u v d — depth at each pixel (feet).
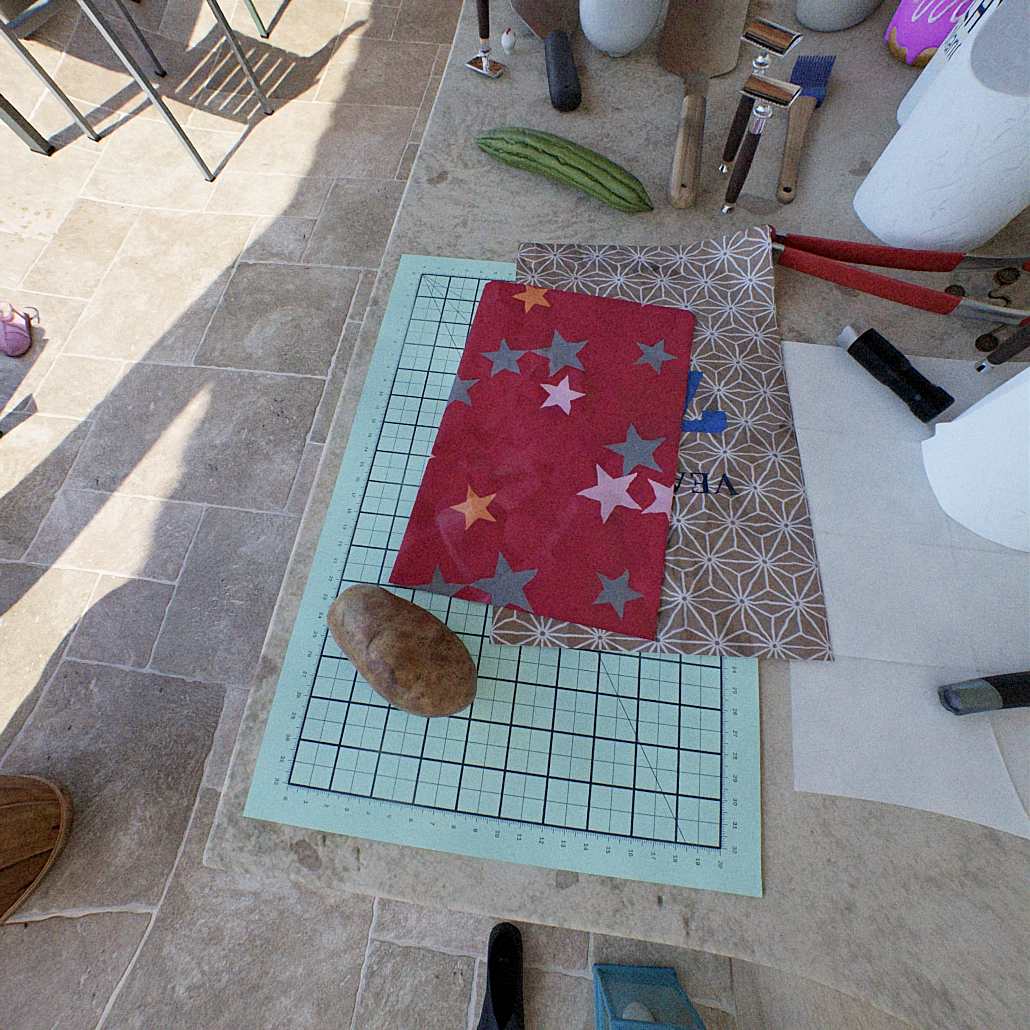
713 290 1.550
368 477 1.343
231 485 4.675
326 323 5.349
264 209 6.020
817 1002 2.484
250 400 5.012
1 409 5.031
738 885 0.997
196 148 6.460
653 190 1.736
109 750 3.860
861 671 1.149
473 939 3.389
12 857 3.337
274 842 1.045
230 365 5.175
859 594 1.214
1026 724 1.106
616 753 1.091
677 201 1.661
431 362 1.475
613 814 1.049
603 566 1.235
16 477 4.746
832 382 1.436
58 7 6.124
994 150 1.391
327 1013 3.276
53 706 3.988
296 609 1.225
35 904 3.561
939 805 1.050
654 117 1.887
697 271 1.578
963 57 1.412
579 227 1.674
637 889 1.005
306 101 6.795
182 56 7.073
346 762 1.094
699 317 1.513
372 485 1.334
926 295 1.464
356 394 1.449
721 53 1.986
